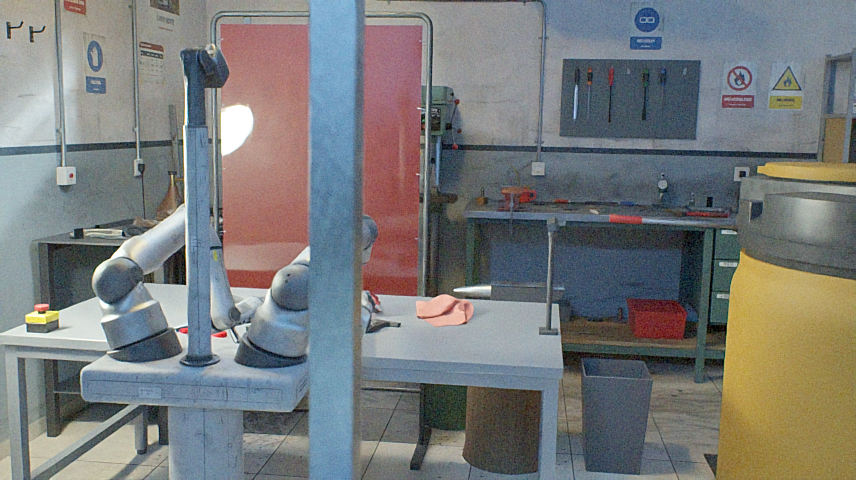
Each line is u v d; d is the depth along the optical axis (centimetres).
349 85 69.4
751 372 245.0
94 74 388.7
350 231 71.1
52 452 338.0
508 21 497.4
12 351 252.1
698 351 445.0
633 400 322.2
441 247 521.6
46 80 350.9
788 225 229.4
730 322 261.6
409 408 398.9
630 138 498.3
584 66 493.9
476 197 514.5
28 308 344.3
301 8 511.4
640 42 489.6
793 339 229.4
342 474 74.3
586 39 493.3
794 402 230.2
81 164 380.8
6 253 328.3
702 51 486.3
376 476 321.7
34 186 345.2
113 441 350.8
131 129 427.4
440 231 520.3
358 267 73.6
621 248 508.0
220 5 517.3
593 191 505.2
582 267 512.6
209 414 185.7
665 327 460.9
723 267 437.0
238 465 193.1
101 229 372.7
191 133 179.1
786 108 484.8
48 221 356.3
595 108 496.5
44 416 358.6
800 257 227.2
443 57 505.0
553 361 234.5
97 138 394.1
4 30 321.8
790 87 483.0
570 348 453.8
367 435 363.5
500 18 497.7
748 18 480.7
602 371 347.1
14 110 329.9
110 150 406.7
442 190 516.5
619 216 317.9
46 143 352.6
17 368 252.7
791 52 480.4
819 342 223.1
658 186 487.3
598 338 459.8
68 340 247.8
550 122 502.7
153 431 362.9
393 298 313.5
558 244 512.4
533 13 495.0
